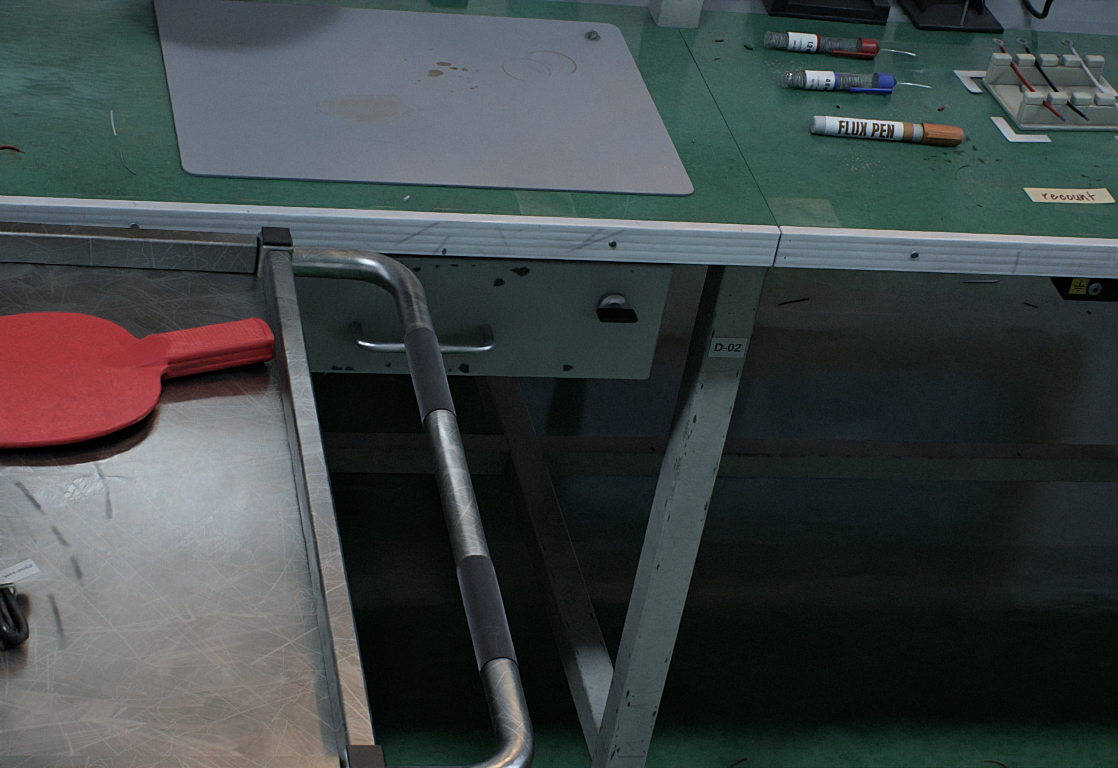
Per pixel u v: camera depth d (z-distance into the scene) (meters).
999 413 3.476
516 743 1.547
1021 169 2.303
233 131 2.116
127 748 1.515
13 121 2.076
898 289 3.697
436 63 2.272
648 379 3.399
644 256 2.124
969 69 2.452
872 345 3.562
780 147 2.260
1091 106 2.376
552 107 2.243
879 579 3.128
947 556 3.190
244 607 1.636
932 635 3.056
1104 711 2.994
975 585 3.151
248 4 2.304
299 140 2.122
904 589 3.120
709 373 2.277
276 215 2.030
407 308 1.918
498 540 3.064
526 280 2.183
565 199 2.123
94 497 1.701
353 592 2.940
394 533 3.041
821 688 2.942
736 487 3.234
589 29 2.378
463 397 3.293
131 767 1.466
